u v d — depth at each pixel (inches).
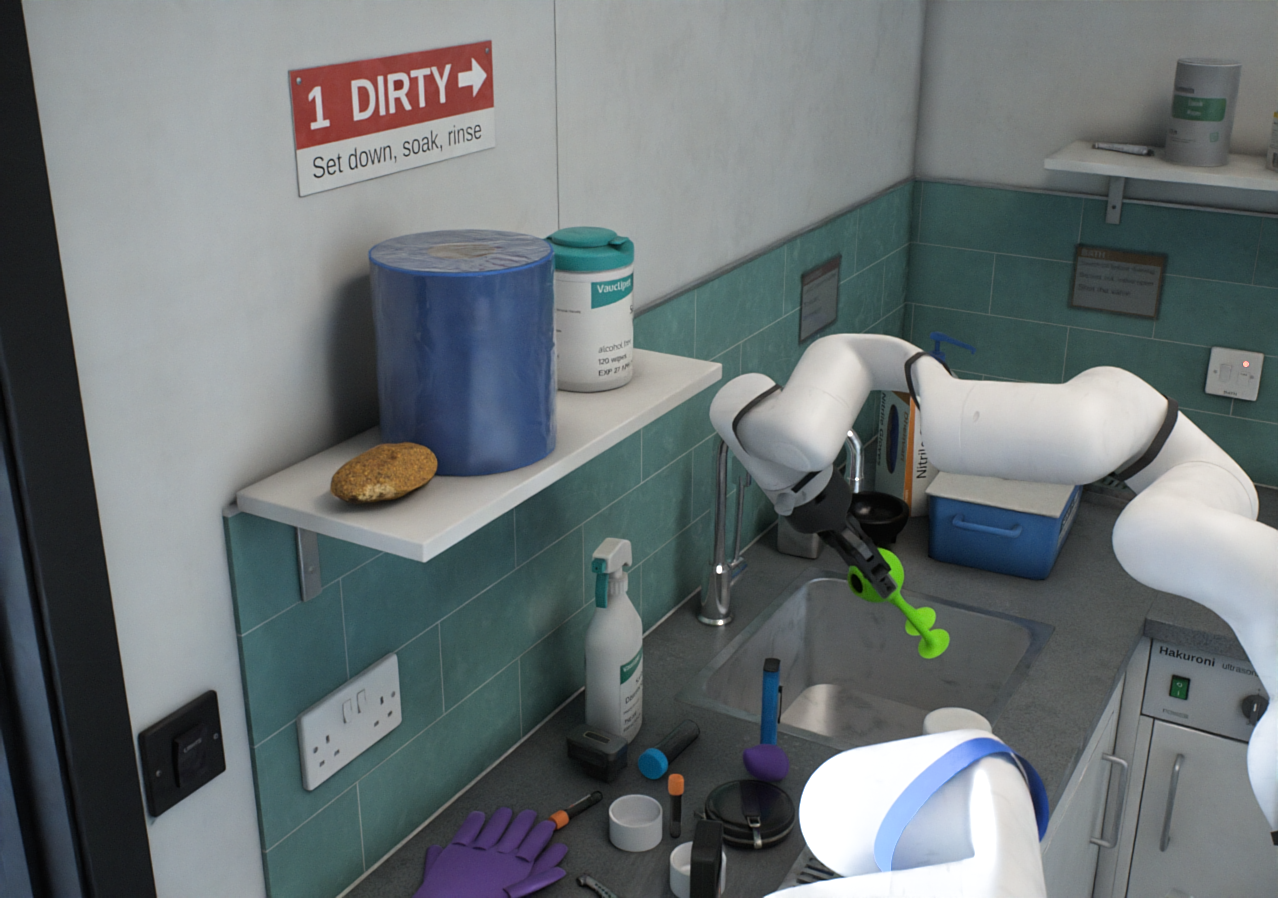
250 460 50.45
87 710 45.49
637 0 67.37
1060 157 92.78
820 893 32.76
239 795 53.29
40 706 44.91
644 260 72.71
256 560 51.28
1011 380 107.19
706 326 79.78
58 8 40.28
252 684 52.35
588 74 64.87
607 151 67.57
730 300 81.88
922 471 94.19
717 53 75.40
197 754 50.06
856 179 96.26
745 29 77.72
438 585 61.60
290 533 52.61
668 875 60.93
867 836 35.23
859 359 53.90
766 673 65.07
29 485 41.94
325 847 58.07
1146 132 97.01
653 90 70.27
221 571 50.22
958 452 48.85
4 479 41.93
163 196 44.82
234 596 50.84
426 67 54.69
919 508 95.19
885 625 85.87
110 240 43.36
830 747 69.97
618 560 66.97
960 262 106.21
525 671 69.47
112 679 46.17
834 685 88.63
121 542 45.98
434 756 63.85
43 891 48.44
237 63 46.46
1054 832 73.49
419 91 54.60
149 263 44.84
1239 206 95.58
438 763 64.25
